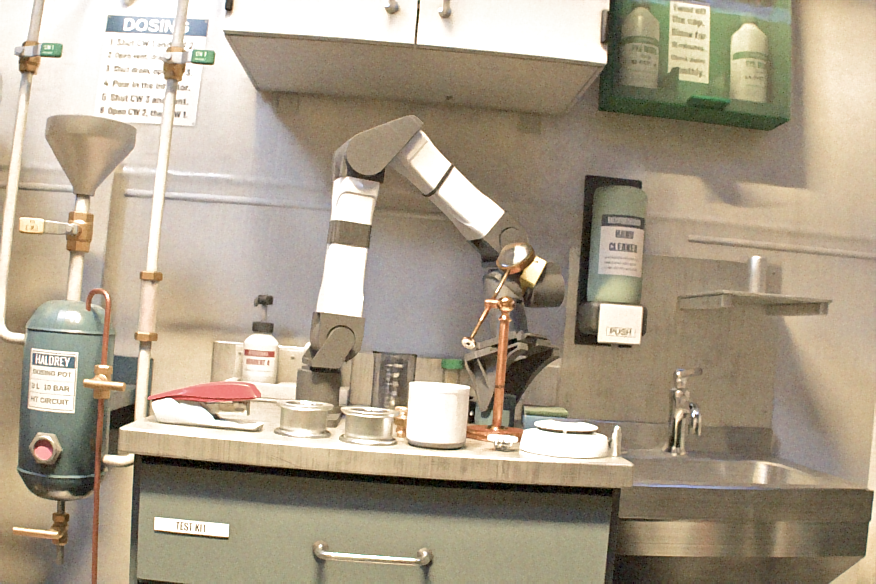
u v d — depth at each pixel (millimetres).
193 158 1456
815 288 1532
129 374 1426
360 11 1168
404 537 967
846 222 1542
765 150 1535
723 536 1124
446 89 1386
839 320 1534
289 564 956
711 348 1509
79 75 1446
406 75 1322
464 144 1493
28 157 1434
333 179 1237
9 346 1419
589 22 1192
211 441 941
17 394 1417
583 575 981
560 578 979
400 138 1208
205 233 1453
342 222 1197
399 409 1066
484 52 1187
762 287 1375
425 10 1174
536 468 967
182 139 1456
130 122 1448
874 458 1369
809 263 1533
